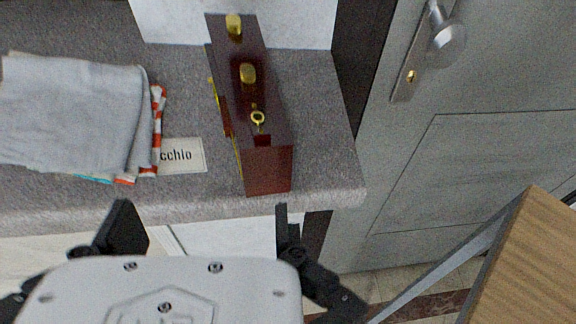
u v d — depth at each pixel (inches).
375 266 57.53
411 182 33.54
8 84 14.22
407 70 20.50
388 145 27.27
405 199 36.70
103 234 6.02
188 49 16.61
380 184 32.71
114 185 14.30
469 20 18.66
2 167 13.60
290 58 17.72
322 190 16.24
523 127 28.80
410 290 32.34
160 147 15.09
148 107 14.78
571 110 27.92
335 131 17.19
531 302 15.63
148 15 15.21
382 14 17.22
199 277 4.92
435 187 35.50
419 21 17.97
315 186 16.19
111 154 13.78
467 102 24.51
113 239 6.09
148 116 14.69
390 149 27.82
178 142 15.32
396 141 27.00
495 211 45.16
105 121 14.34
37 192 13.63
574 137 32.04
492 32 19.66
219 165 15.47
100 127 14.23
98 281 4.68
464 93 23.62
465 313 15.82
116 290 4.60
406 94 22.25
